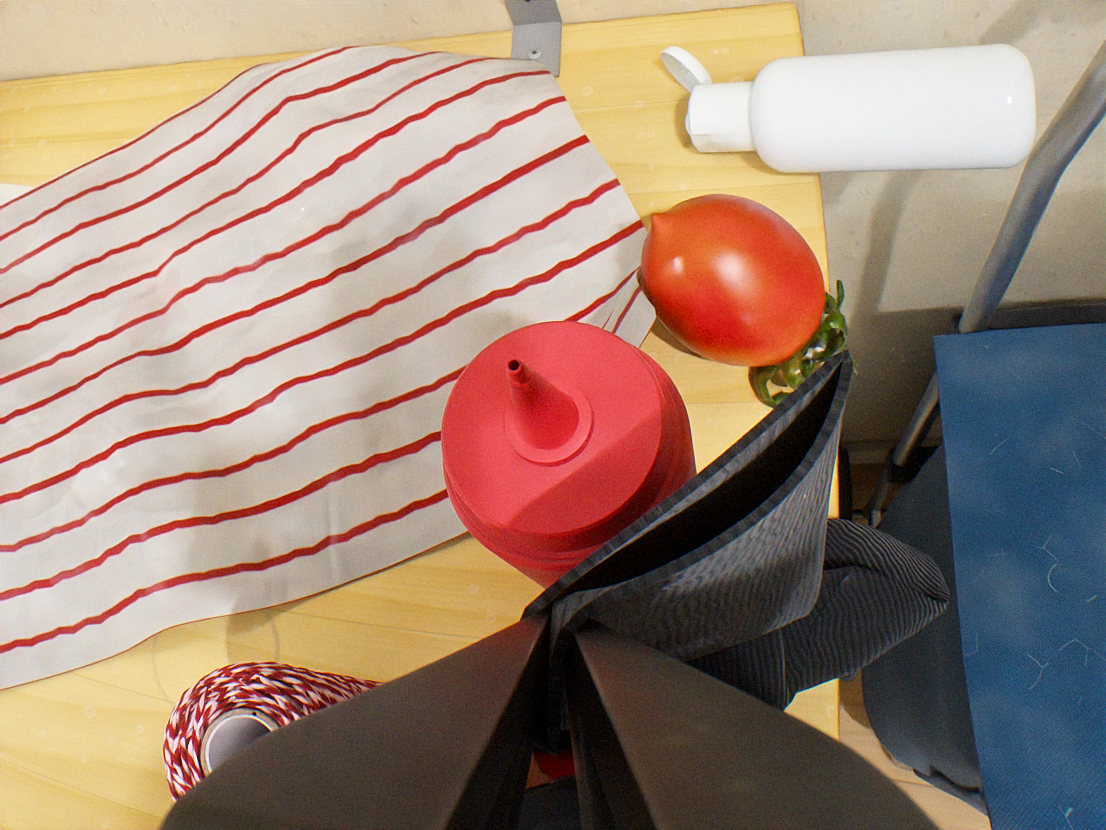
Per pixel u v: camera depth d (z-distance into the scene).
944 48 0.307
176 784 0.207
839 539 0.263
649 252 0.304
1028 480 0.372
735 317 0.281
